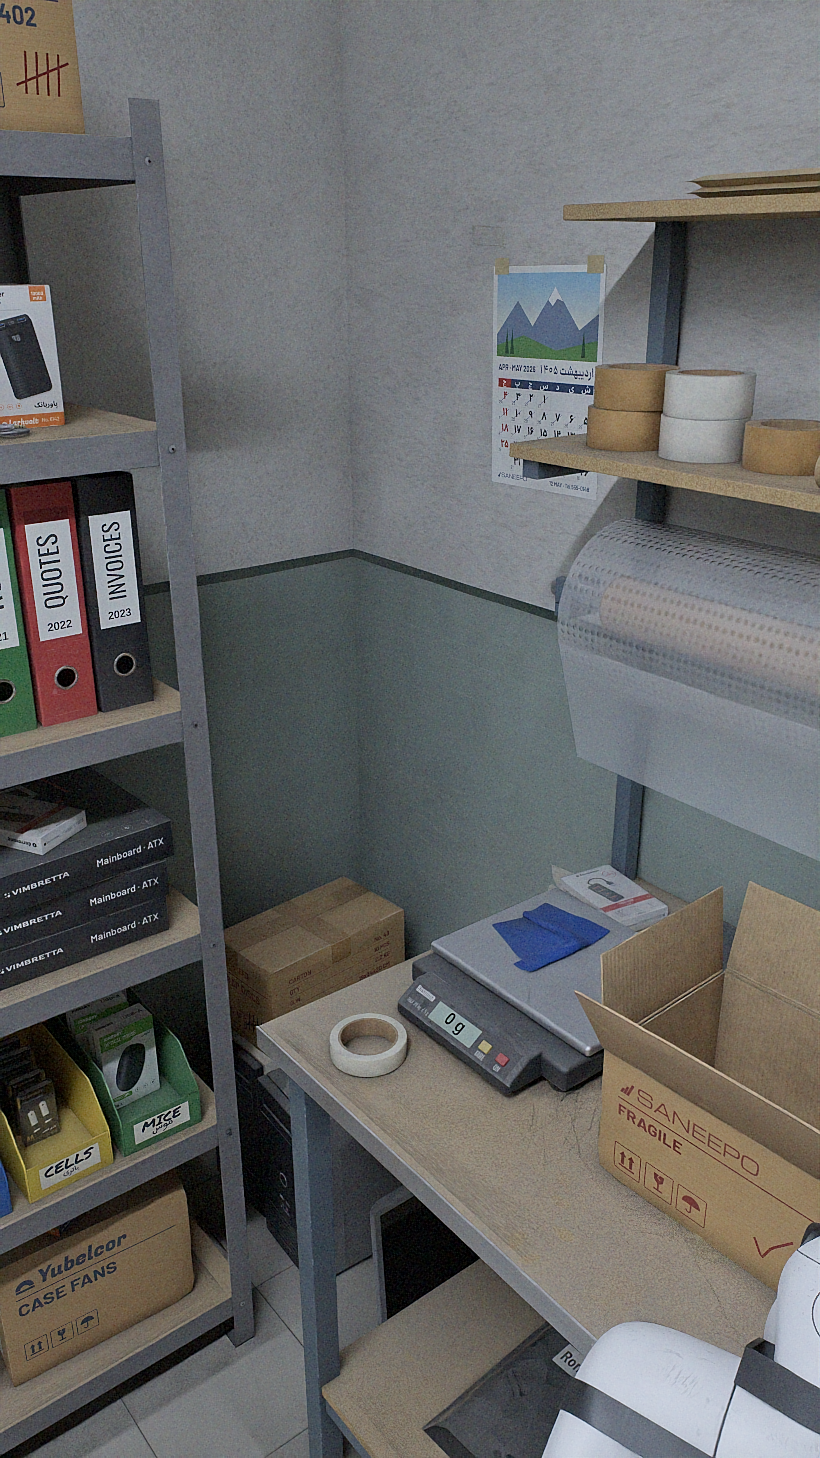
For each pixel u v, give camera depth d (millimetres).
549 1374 1715
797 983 1301
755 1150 1109
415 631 2230
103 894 1662
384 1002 1582
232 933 2259
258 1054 2230
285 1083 2152
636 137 1566
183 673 1590
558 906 1694
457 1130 1350
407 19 1853
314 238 2073
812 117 1366
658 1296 1134
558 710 1963
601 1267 1166
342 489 2271
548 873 2088
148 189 1365
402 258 2001
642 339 1639
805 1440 610
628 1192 1260
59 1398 1848
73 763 1531
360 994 1599
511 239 1790
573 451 1430
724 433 1333
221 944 1773
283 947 2213
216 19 1852
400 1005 1535
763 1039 1345
